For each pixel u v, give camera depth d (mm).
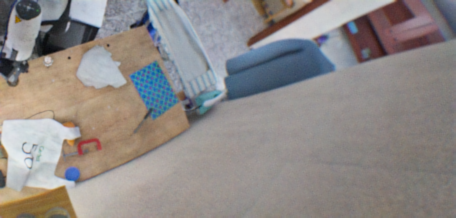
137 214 403
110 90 956
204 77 996
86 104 935
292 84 472
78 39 1734
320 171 108
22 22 459
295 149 207
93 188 710
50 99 943
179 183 453
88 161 848
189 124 980
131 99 941
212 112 940
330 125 149
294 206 108
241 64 835
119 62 995
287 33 1291
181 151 679
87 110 925
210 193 320
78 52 1020
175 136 909
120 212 449
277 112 410
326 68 298
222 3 2247
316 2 781
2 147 867
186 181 441
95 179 809
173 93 944
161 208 378
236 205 222
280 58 557
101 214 478
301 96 346
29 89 958
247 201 208
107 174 816
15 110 925
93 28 1076
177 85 1850
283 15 1884
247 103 702
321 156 126
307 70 398
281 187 164
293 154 202
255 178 249
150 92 947
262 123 436
